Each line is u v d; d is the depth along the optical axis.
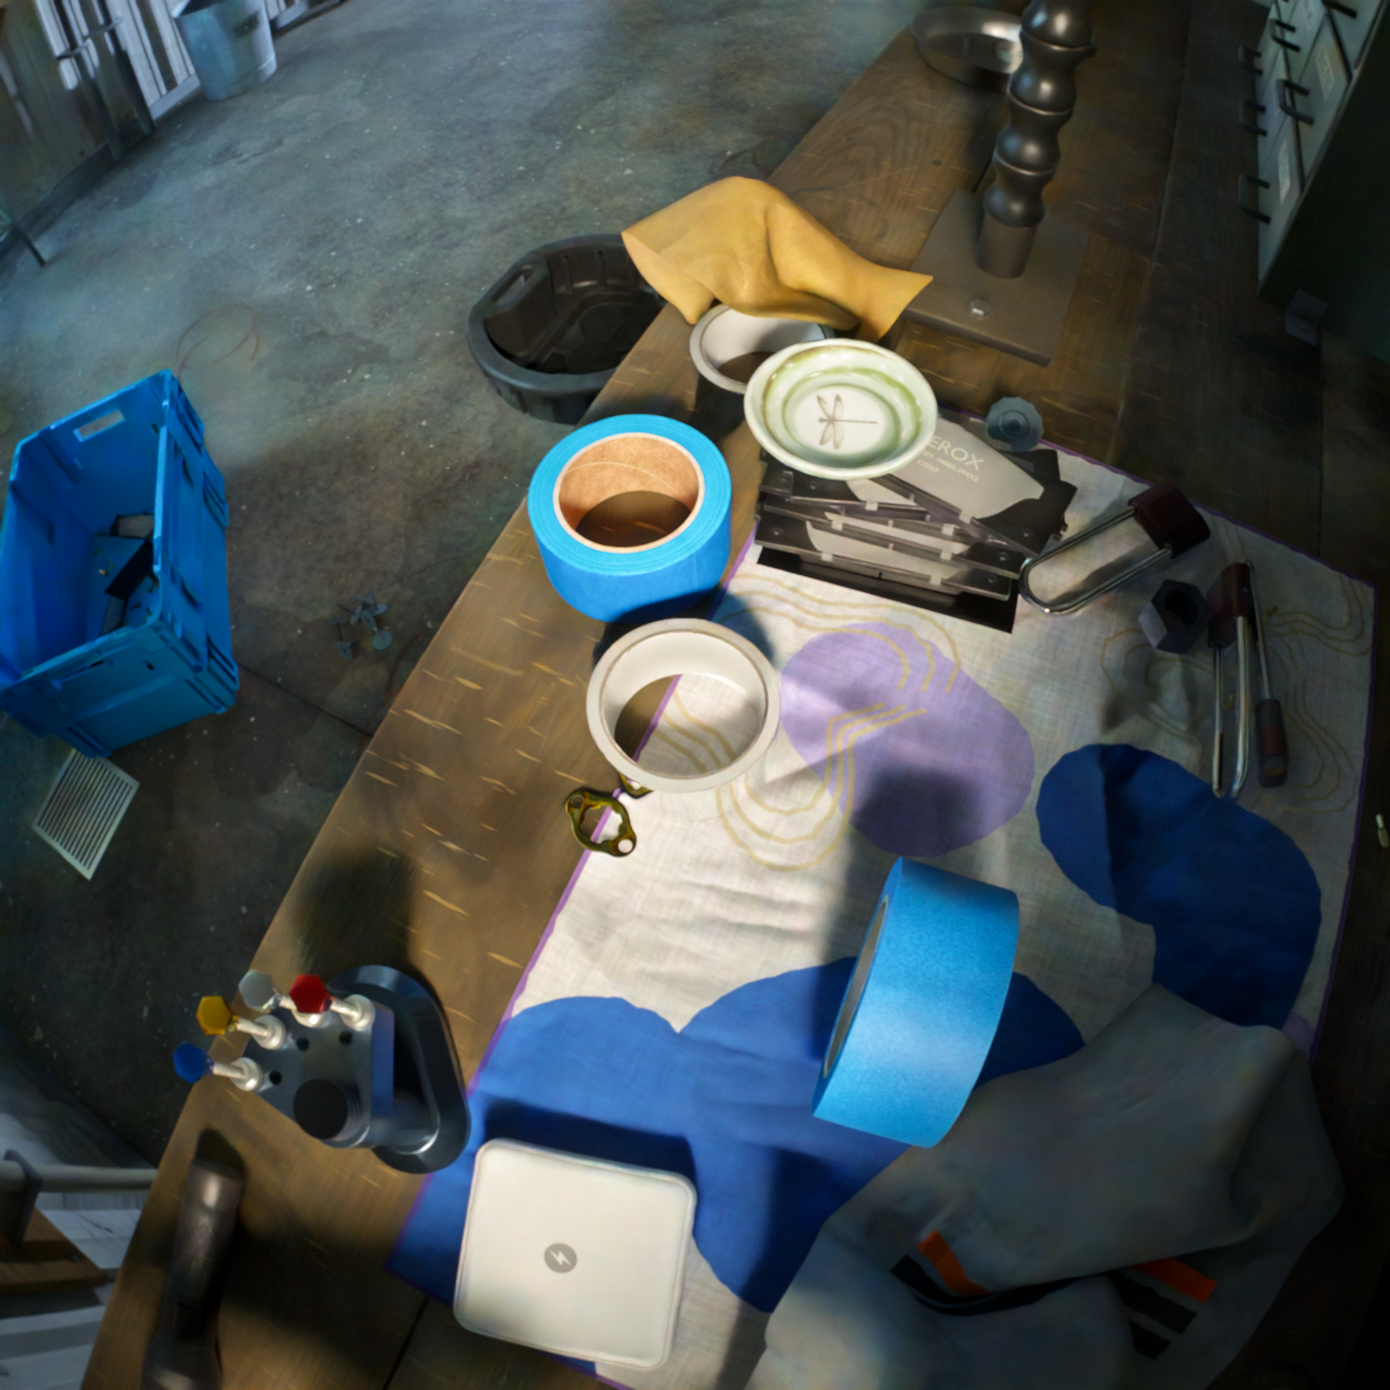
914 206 0.712
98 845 1.298
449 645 0.512
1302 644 0.530
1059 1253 0.323
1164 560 0.553
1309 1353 0.332
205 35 2.207
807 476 0.488
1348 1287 0.349
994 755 0.490
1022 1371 0.282
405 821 0.464
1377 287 0.614
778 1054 0.417
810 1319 0.285
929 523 0.495
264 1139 0.379
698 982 0.432
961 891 0.357
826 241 0.624
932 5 0.939
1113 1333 0.296
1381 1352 0.303
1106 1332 0.297
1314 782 0.488
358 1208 0.369
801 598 0.531
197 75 2.385
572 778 0.479
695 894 0.452
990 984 0.323
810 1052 0.418
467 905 0.445
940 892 0.353
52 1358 0.458
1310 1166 0.354
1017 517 0.459
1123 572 0.535
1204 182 0.775
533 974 0.430
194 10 2.272
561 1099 0.402
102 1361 0.298
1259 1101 0.313
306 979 0.286
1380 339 0.653
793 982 0.434
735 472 0.572
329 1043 0.320
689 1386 0.338
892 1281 0.322
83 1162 0.929
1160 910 0.452
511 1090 0.403
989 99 0.817
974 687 0.509
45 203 2.198
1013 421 0.573
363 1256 0.357
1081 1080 0.393
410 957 0.431
